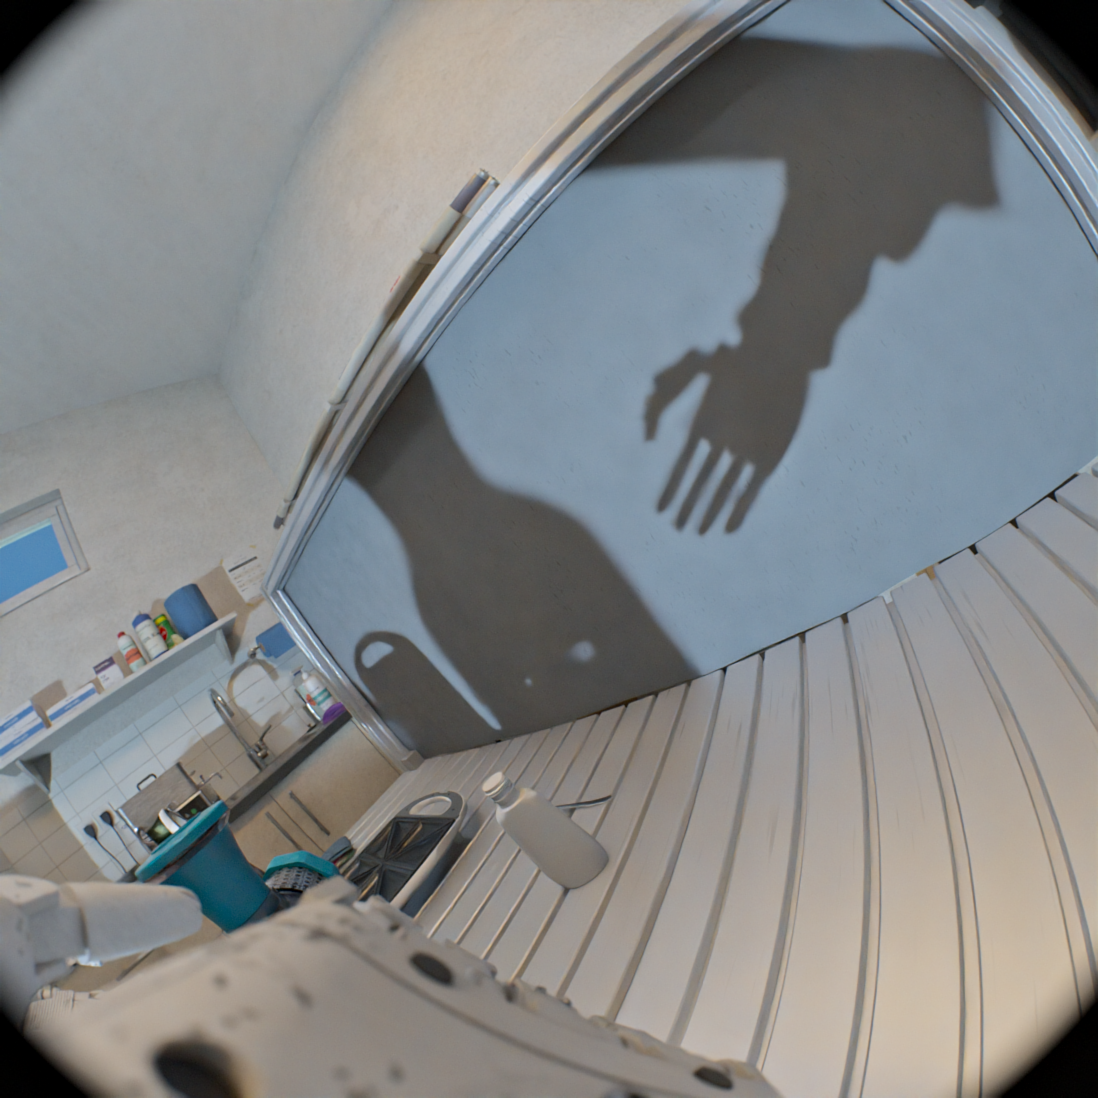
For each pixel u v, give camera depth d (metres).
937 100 0.171
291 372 1.722
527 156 0.333
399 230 1.212
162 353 1.611
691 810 0.343
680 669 0.541
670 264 0.363
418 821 0.565
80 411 1.381
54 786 0.802
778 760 0.313
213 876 0.178
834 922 0.160
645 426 0.445
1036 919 0.074
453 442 0.567
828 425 0.359
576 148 0.313
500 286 0.449
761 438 0.391
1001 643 0.216
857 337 0.312
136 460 1.549
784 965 0.162
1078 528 0.203
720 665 0.510
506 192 0.359
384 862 0.493
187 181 0.992
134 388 1.618
